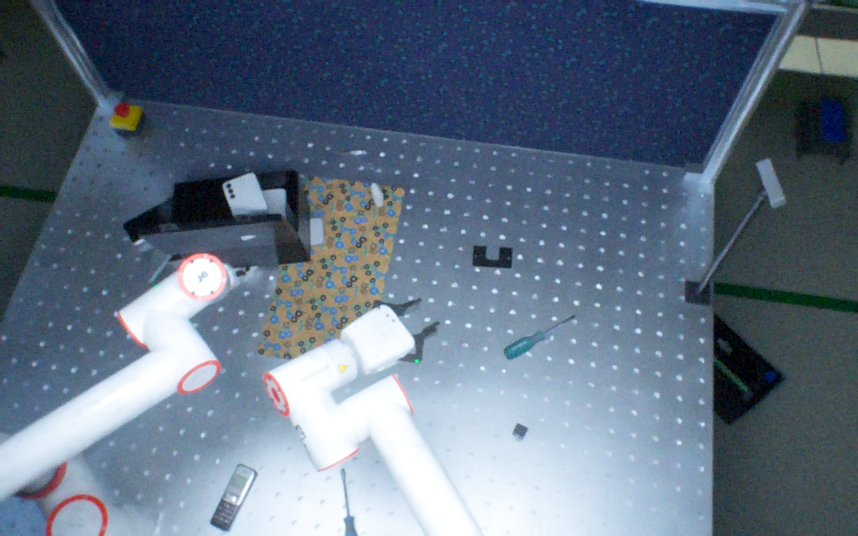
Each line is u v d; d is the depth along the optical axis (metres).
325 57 1.926
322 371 1.306
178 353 1.267
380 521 1.691
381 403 1.298
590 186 2.069
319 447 1.280
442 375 1.838
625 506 1.695
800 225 2.966
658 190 2.059
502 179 2.084
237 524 1.693
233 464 1.752
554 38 1.741
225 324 1.908
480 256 1.977
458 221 2.027
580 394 1.811
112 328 1.908
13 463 1.158
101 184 2.100
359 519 1.693
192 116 2.213
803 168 3.082
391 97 2.024
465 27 1.756
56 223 2.047
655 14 1.631
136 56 2.047
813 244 2.928
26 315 1.929
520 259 1.987
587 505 1.698
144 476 1.744
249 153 2.137
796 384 2.683
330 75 1.985
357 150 2.122
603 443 1.759
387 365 1.381
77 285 1.964
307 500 1.714
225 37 1.922
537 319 1.899
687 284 1.920
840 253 2.909
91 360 1.872
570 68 1.818
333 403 1.310
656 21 1.648
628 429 1.772
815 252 2.913
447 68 1.888
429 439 1.770
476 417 1.791
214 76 2.068
